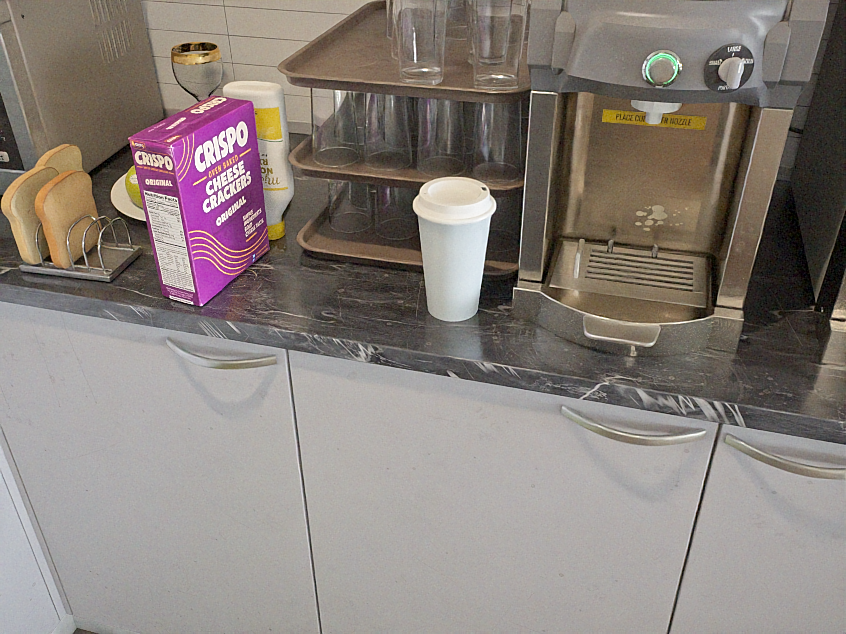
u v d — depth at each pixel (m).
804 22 0.729
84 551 1.373
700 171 0.958
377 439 1.034
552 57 0.801
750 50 0.731
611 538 1.009
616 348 0.908
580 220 1.035
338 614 1.264
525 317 0.967
